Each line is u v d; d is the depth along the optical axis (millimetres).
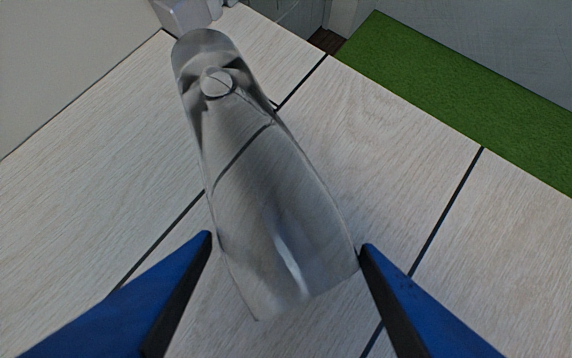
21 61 132
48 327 125
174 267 77
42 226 140
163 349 62
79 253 136
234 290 130
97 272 133
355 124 161
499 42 952
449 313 72
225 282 132
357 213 143
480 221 142
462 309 128
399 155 155
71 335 53
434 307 73
